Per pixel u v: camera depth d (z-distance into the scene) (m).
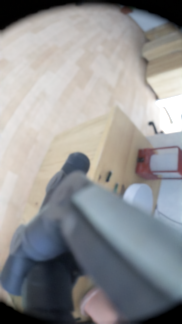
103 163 0.395
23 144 0.740
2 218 0.635
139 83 1.635
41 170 0.693
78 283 0.318
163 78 1.497
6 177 0.671
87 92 1.052
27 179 0.751
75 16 0.968
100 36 1.209
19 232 0.051
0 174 0.649
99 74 1.152
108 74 1.235
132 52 1.656
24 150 0.744
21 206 0.716
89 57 1.081
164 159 0.429
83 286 0.329
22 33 0.645
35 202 0.586
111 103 1.231
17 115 0.711
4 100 0.651
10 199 0.678
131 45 1.683
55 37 0.839
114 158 0.425
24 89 0.728
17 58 0.666
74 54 0.971
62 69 0.901
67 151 0.568
